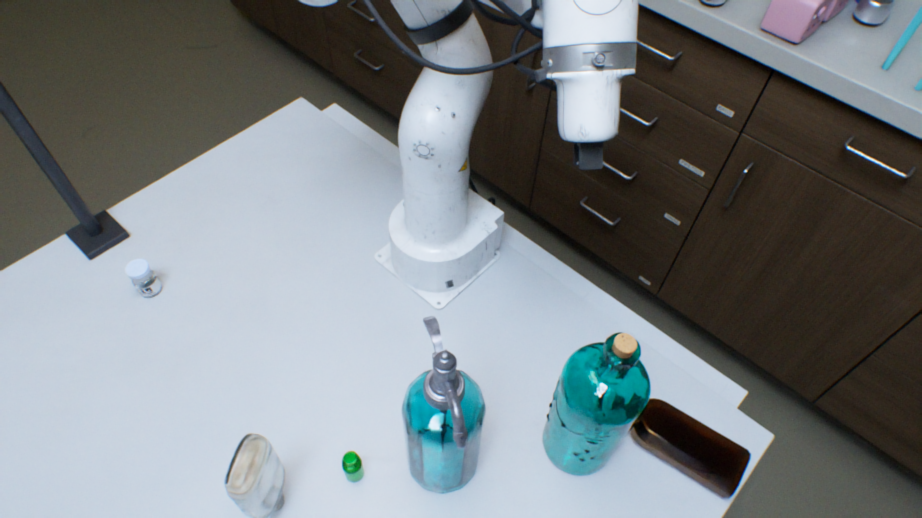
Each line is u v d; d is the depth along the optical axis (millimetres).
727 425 751
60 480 691
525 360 793
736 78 1141
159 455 709
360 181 964
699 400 769
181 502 681
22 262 857
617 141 1431
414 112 648
